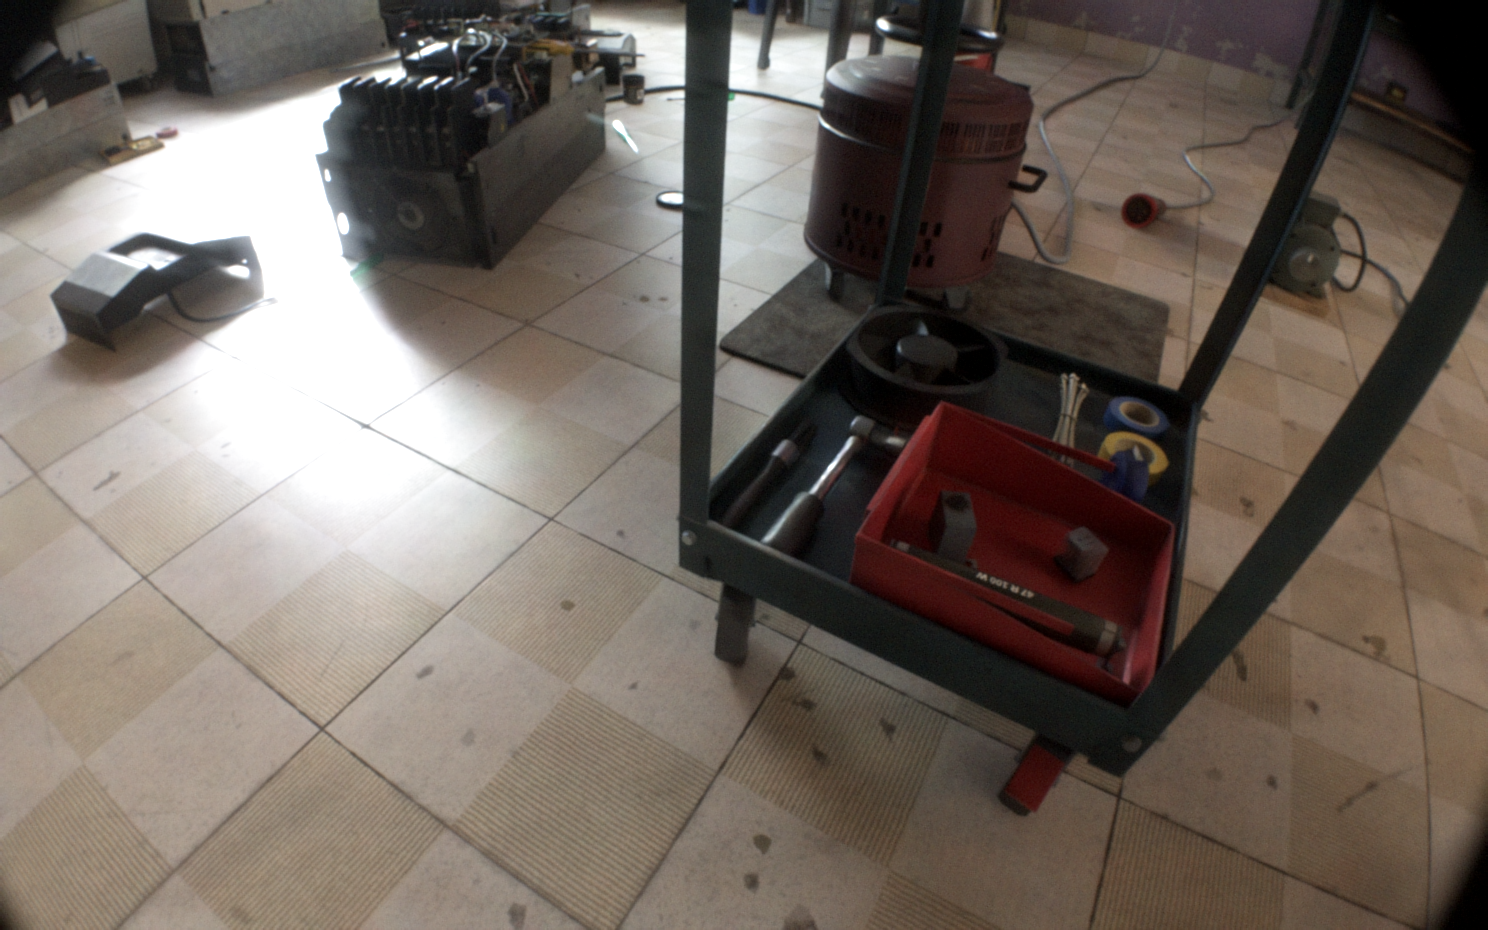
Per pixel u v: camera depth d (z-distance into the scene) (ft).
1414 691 2.175
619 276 4.003
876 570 1.673
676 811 1.841
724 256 4.256
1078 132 6.983
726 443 2.960
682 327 1.496
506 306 3.701
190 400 3.014
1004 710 1.685
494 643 2.190
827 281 3.828
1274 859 1.771
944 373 2.379
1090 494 1.947
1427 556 2.672
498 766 1.903
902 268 2.707
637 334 3.556
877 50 8.519
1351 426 0.944
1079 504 1.981
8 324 3.487
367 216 3.948
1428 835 1.788
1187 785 1.935
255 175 5.093
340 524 2.518
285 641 2.145
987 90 3.160
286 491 2.626
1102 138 6.905
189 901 1.572
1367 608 2.449
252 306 3.601
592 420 3.029
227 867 1.644
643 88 6.602
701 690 2.107
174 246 3.561
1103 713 1.500
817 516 1.934
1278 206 1.951
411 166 3.730
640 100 6.643
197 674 2.034
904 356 2.387
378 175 3.772
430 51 4.263
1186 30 10.039
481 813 1.807
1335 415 3.408
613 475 2.780
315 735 1.928
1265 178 6.533
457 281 3.883
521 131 4.013
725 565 1.917
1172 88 9.515
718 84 1.153
